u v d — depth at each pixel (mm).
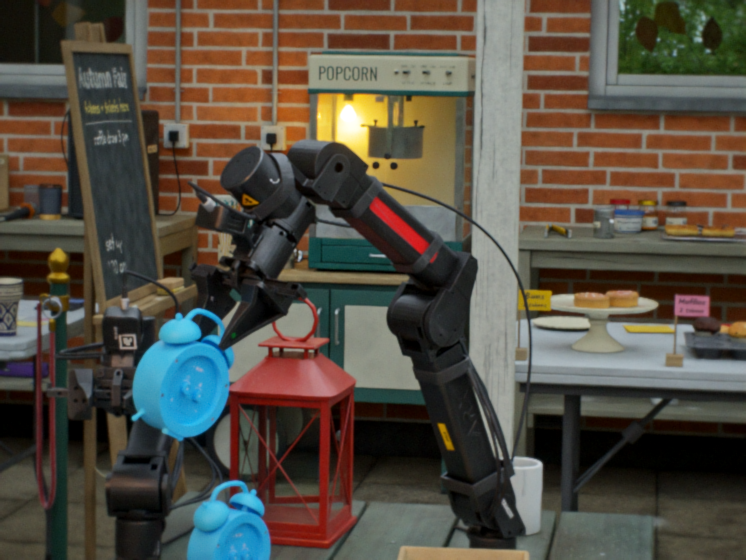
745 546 5409
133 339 2215
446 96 5929
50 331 4100
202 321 2036
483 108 3924
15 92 6624
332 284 5984
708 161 6303
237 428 2490
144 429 2472
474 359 3990
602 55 6363
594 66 6372
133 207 4709
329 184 2069
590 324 4330
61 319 4133
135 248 4688
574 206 6396
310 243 6061
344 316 5970
